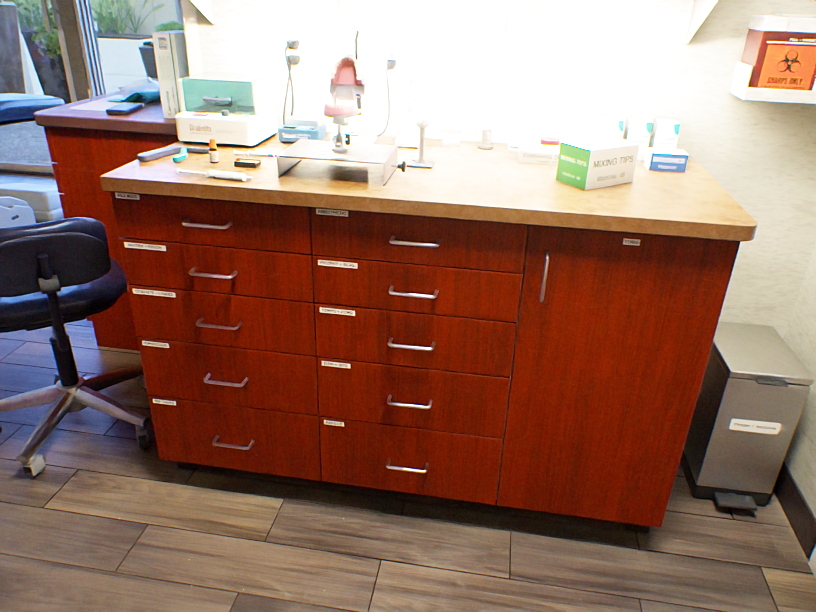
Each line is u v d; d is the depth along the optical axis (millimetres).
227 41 1740
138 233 1414
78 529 1614
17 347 2389
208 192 1316
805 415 1687
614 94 1642
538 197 1293
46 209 3526
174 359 1553
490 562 1558
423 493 1613
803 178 1658
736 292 1820
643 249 1247
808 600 1487
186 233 1395
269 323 1463
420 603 1449
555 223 1227
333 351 1469
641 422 1420
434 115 1738
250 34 1722
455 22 1628
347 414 1542
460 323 1384
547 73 1646
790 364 1618
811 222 1703
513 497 1572
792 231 1721
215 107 1687
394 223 1307
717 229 1183
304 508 1700
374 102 1749
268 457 1644
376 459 1589
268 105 1651
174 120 1984
